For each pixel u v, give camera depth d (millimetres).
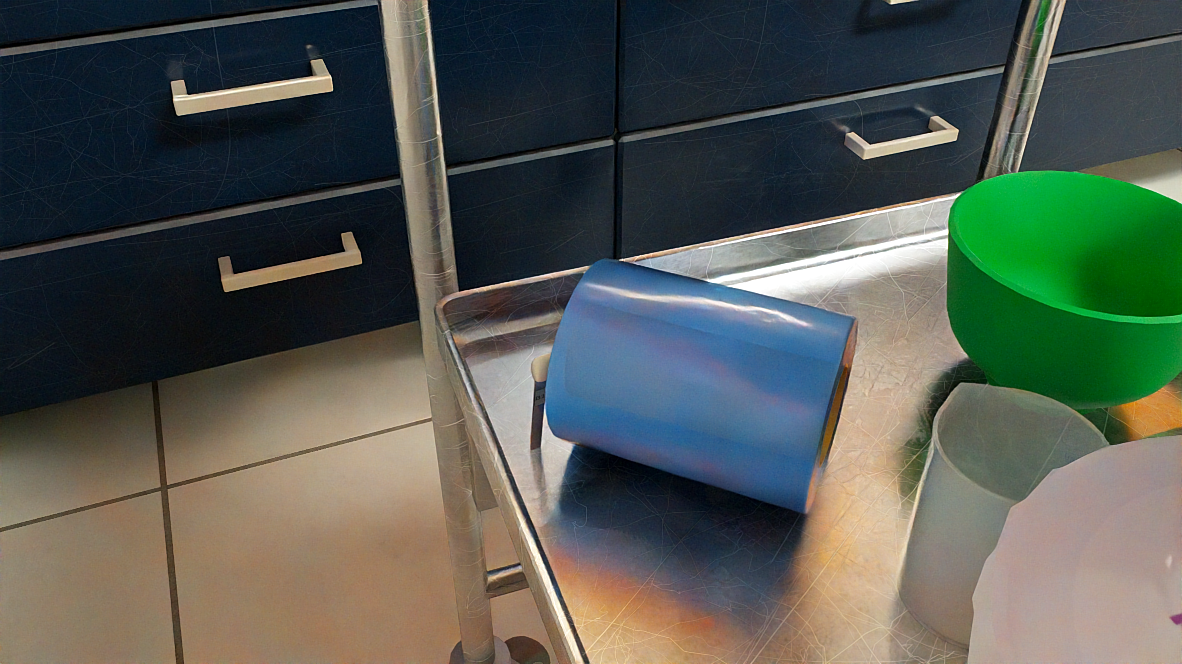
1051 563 207
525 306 477
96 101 707
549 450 413
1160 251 434
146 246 780
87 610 798
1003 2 960
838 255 524
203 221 786
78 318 793
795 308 366
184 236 787
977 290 396
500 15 782
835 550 372
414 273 459
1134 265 445
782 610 351
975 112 1028
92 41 685
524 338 472
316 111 771
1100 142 1126
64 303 782
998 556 209
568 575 363
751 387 347
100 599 806
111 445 944
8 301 764
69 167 726
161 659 763
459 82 801
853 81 948
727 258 503
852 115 970
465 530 559
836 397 392
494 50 796
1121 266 450
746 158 952
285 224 814
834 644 340
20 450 939
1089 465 229
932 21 942
